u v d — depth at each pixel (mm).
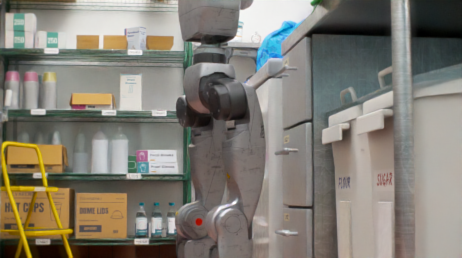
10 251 5270
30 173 4872
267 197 2629
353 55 2226
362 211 1911
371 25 2175
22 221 4861
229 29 2144
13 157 4909
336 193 2122
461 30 2231
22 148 4927
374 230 1790
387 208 1679
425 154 1578
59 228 4530
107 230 4931
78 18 5444
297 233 2286
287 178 2454
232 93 2036
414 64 2244
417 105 1579
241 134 2036
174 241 5399
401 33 1521
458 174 1583
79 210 4915
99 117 5381
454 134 1584
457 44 2264
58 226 4562
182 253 2236
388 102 1649
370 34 2296
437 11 2003
